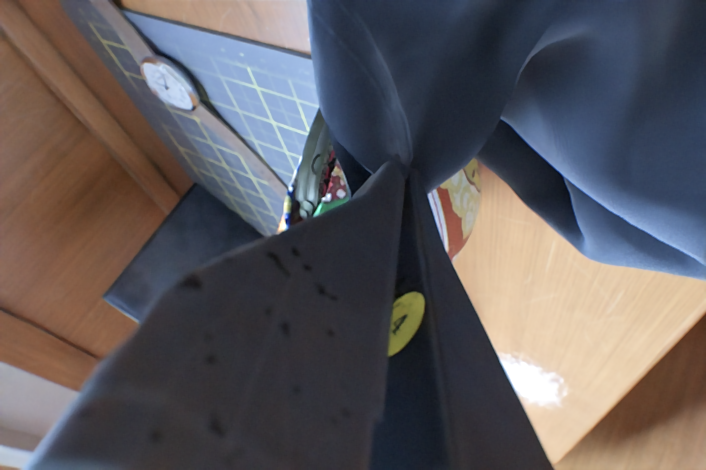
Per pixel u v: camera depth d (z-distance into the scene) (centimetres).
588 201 14.3
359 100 9.7
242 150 32.3
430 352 5.9
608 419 83.6
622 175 11.5
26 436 48.8
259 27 21.7
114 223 50.0
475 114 10.7
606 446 81.7
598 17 9.0
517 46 9.7
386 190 8.3
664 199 11.2
